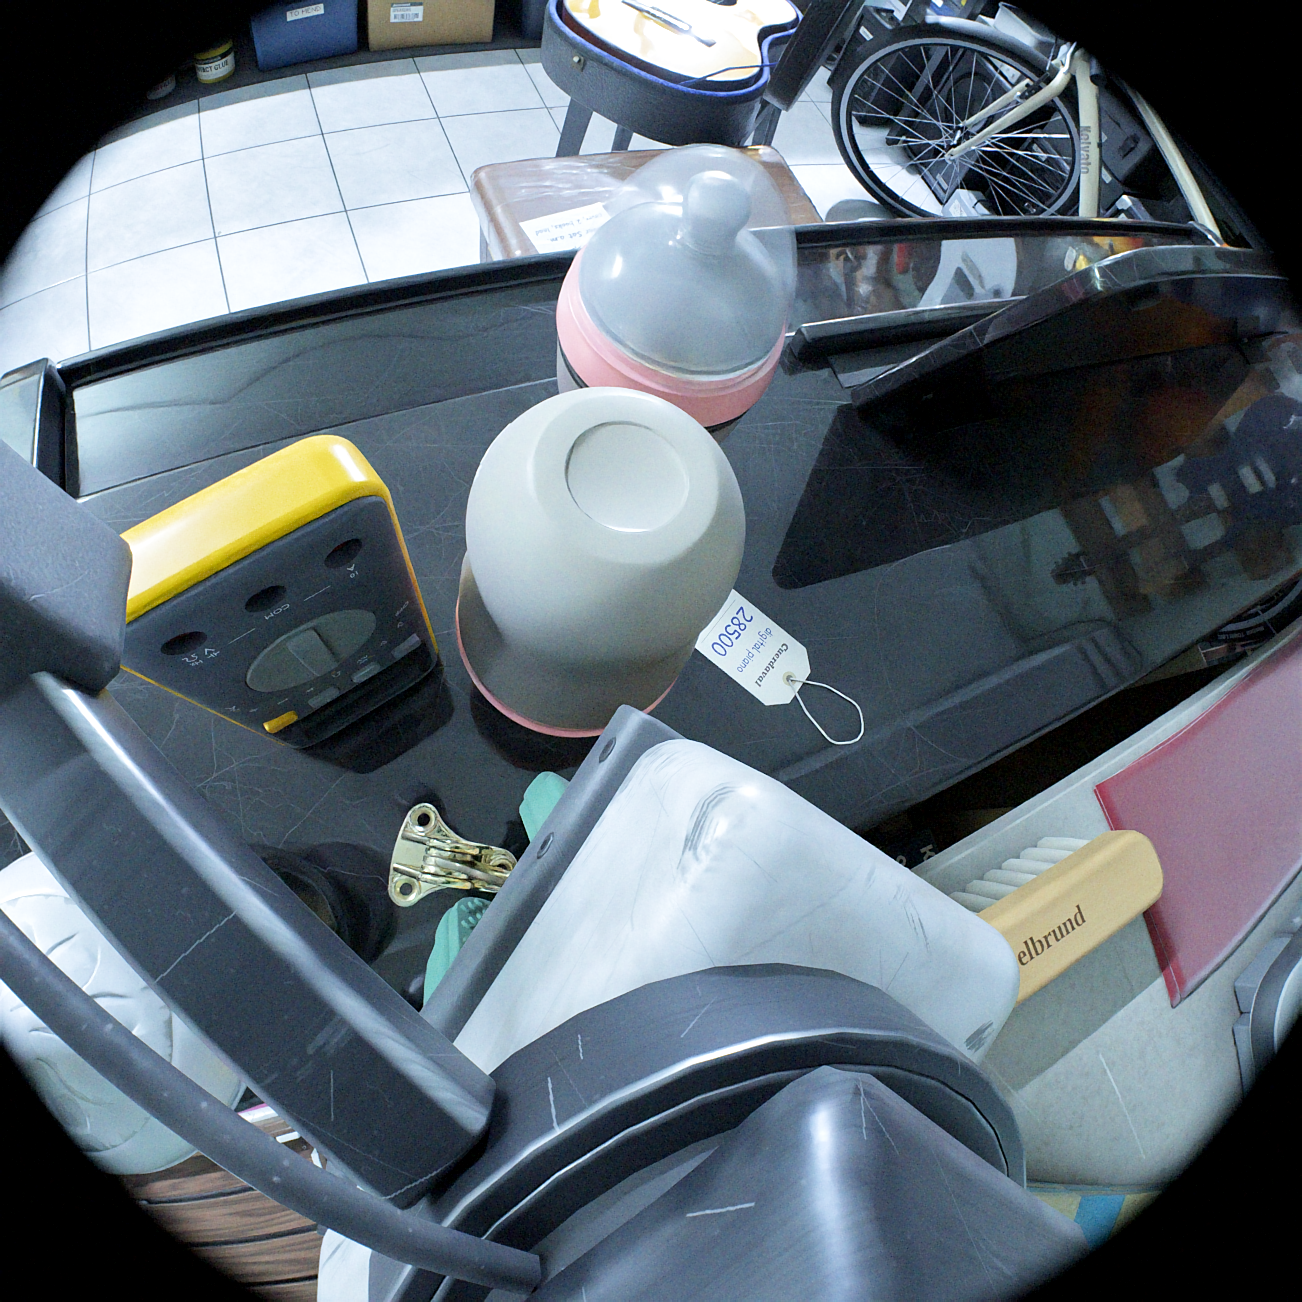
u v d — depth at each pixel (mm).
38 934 100
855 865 67
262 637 146
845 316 555
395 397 441
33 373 374
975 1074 57
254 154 1402
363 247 1391
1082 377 403
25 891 105
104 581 55
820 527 321
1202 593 376
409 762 251
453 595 272
